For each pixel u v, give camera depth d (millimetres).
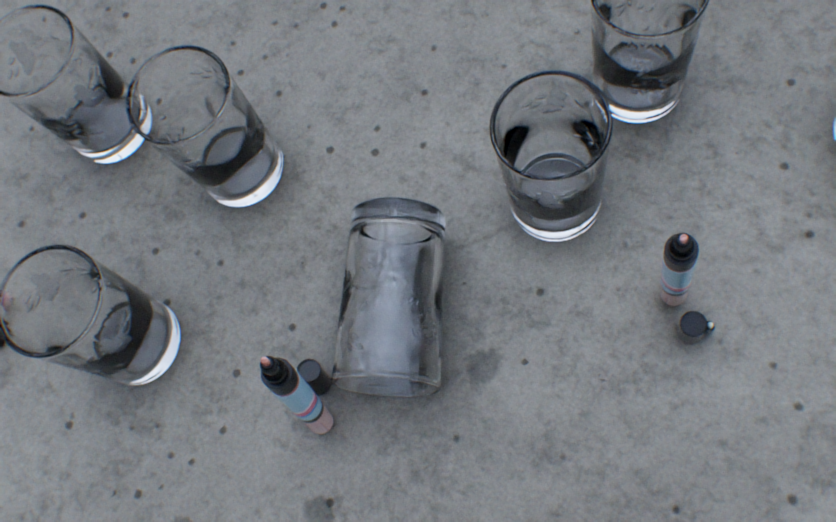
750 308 484
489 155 538
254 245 546
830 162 501
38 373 544
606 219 513
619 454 472
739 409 469
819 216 493
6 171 594
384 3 584
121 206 571
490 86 552
